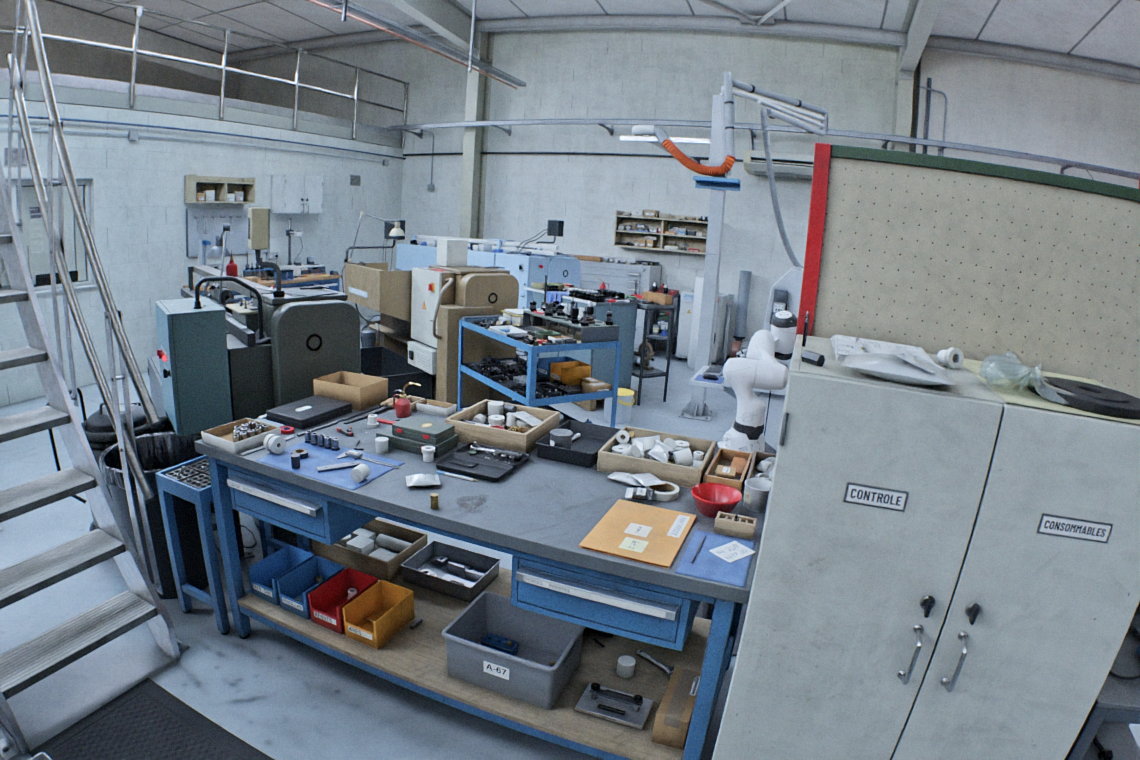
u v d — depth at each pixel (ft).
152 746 5.412
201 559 8.368
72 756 4.977
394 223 18.381
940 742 3.502
